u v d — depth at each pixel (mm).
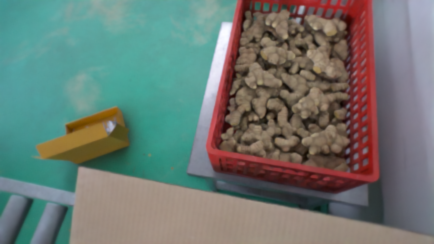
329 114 784
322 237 333
